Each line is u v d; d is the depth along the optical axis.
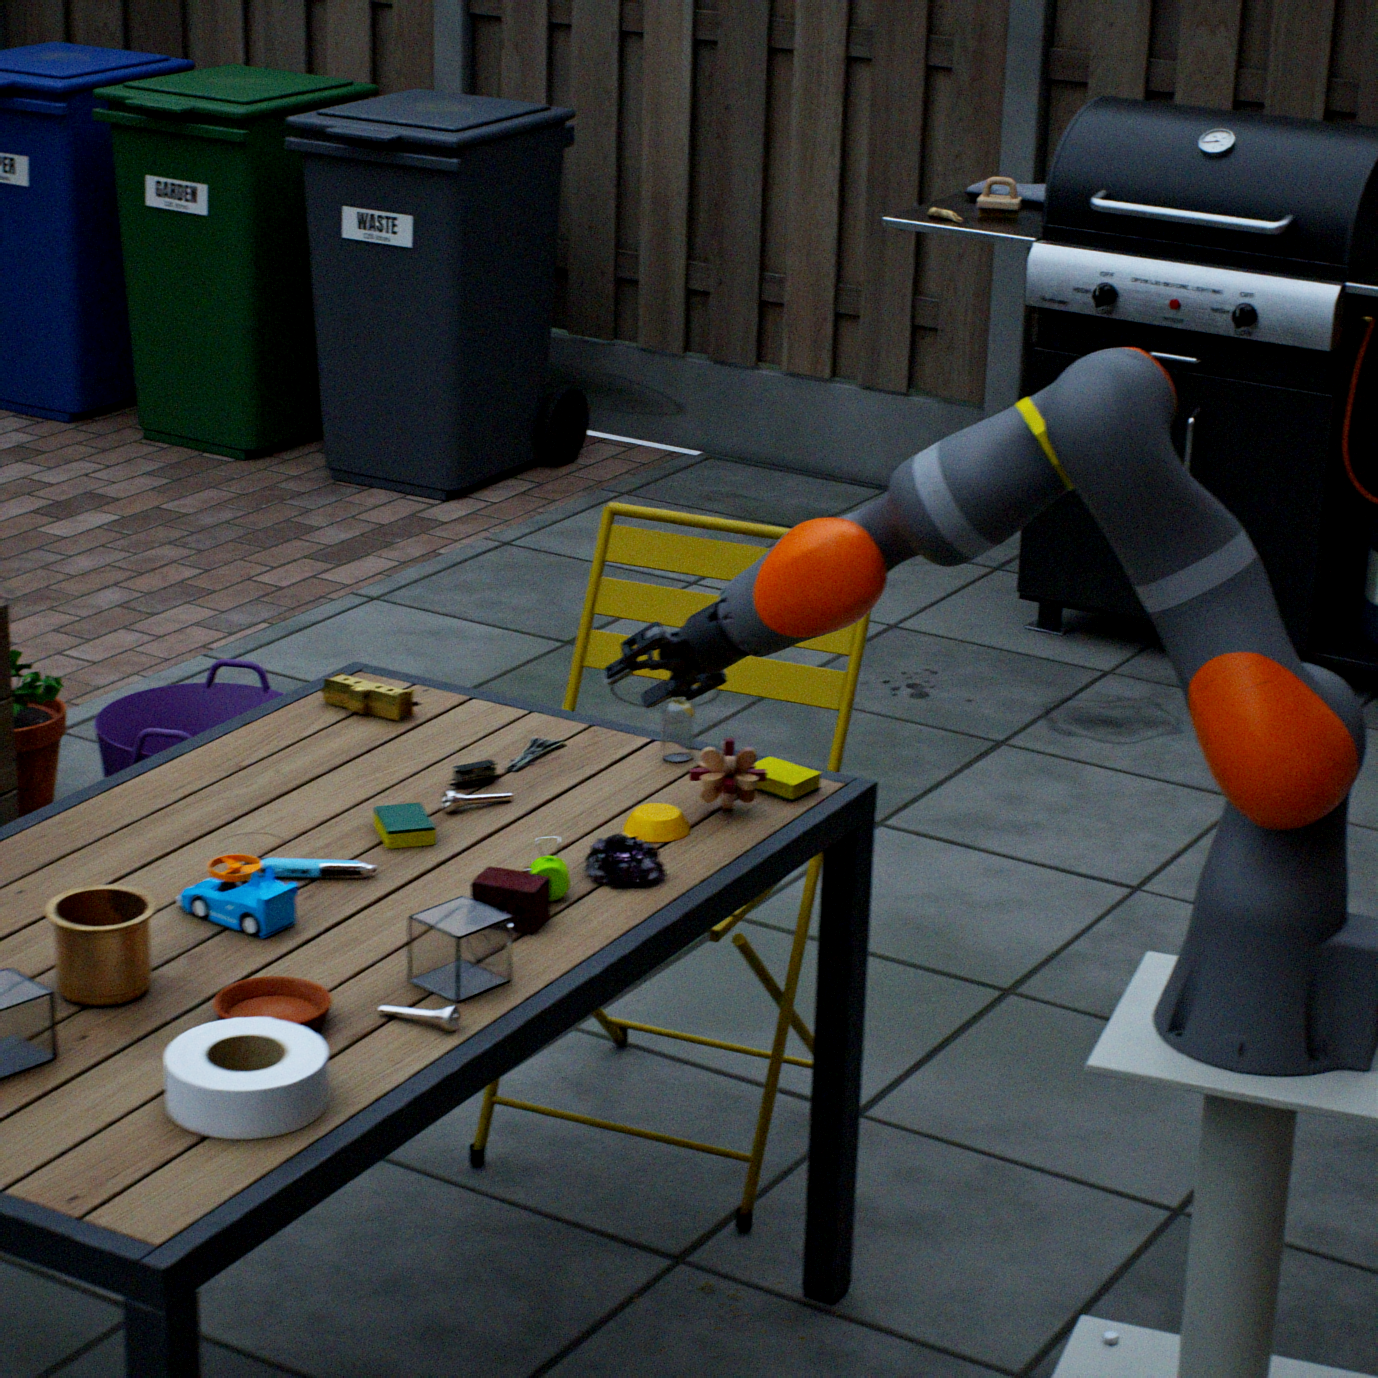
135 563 6.991
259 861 3.412
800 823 3.722
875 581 3.529
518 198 7.423
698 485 7.687
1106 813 5.718
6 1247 2.818
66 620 6.609
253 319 7.654
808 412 7.779
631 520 7.398
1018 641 6.627
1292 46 6.841
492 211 7.335
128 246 7.782
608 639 4.430
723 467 7.858
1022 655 6.543
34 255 7.961
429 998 3.244
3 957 3.315
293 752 3.902
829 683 4.302
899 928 5.210
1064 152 6.348
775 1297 4.090
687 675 3.689
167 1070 2.970
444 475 7.479
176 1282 2.741
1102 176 6.294
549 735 3.982
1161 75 7.038
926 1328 4.025
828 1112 3.982
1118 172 6.278
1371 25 6.734
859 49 7.427
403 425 7.490
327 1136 2.955
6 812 5.249
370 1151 2.982
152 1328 2.749
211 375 7.763
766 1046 4.782
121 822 3.674
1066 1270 4.173
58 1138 2.940
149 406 7.918
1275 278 6.098
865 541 3.532
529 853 3.617
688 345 7.945
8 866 3.543
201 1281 2.775
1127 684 6.387
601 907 3.475
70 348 8.011
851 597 3.525
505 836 3.663
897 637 6.637
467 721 4.024
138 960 3.206
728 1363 3.936
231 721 4.000
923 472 3.465
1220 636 3.374
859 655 4.288
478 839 3.653
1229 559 3.379
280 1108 2.944
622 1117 4.552
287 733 3.965
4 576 6.882
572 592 6.871
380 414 7.514
